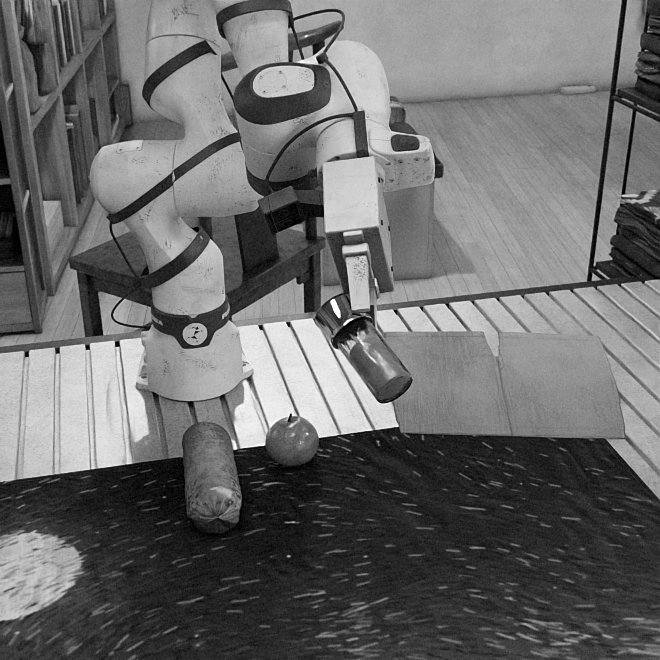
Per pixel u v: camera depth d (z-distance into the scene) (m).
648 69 2.408
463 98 6.007
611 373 1.583
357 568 1.175
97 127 4.784
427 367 1.603
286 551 1.203
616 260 2.655
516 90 6.073
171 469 1.357
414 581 1.154
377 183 1.019
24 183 3.250
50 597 1.133
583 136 5.276
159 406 1.529
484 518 1.258
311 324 1.750
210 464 1.249
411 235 3.552
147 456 1.387
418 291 3.540
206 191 1.379
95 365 1.621
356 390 1.545
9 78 3.112
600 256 3.817
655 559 1.187
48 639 1.075
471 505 1.282
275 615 1.106
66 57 4.073
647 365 1.612
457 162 4.883
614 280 1.919
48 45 3.587
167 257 1.426
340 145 1.072
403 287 3.571
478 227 4.097
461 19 5.784
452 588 1.143
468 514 1.265
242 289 2.436
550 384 1.553
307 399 1.522
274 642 1.069
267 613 1.109
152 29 1.415
